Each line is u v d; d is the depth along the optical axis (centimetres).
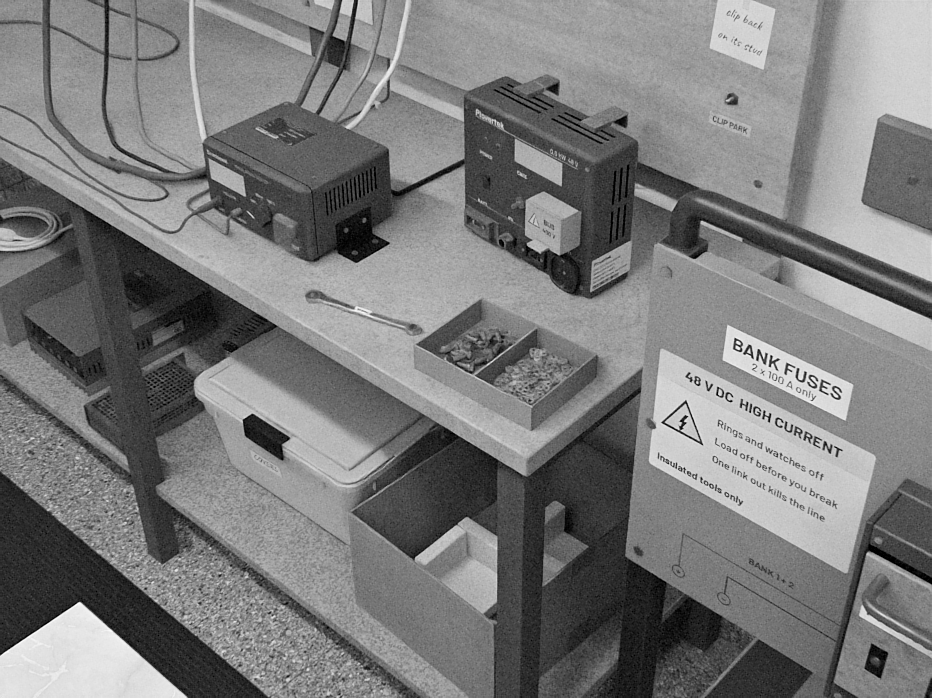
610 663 191.0
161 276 253.4
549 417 140.6
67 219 261.6
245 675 211.3
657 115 166.1
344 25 200.3
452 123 193.5
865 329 94.5
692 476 112.4
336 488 195.4
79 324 241.0
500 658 163.3
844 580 105.6
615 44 165.4
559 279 159.3
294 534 211.6
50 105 191.9
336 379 211.7
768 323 98.3
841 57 152.8
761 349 99.9
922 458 94.2
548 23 171.5
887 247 160.8
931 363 91.4
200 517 214.7
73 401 238.1
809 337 96.2
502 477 144.0
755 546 111.0
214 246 167.1
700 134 162.8
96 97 200.1
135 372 206.0
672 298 104.0
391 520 196.7
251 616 221.1
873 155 153.7
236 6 230.2
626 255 158.6
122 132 191.2
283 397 208.1
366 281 160.9
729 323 101.0
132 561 231.0
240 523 213.6
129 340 202.2
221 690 208.5
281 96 200.4
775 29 148.3
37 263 249.3
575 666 190.6
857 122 155.4
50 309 244.8
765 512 108.2
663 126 166.3
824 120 158.4
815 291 171.7
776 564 110.3
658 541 119.8
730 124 158.8
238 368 214.0
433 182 179.9
